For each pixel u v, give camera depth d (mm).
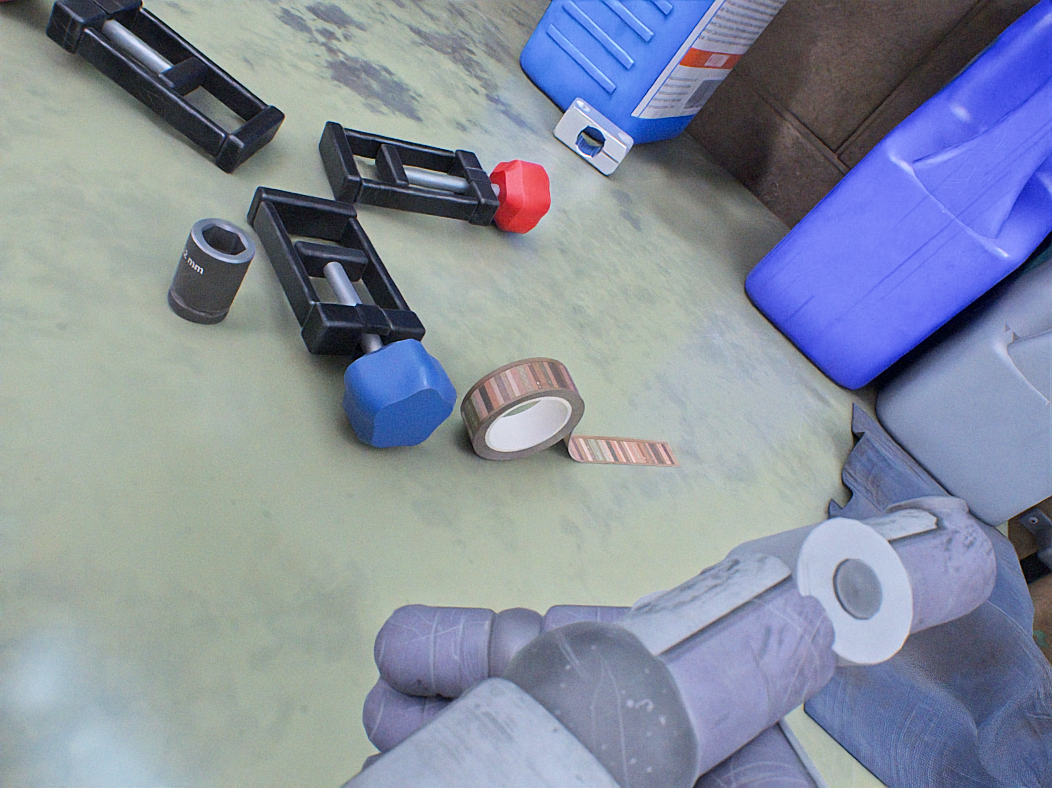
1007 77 476
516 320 364
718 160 760
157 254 265
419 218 374
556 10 559
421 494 262
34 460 197
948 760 315
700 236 578
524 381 266
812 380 519
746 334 507
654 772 80
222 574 205
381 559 236
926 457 517
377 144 368
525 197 386
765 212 715
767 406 455
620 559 297
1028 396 475
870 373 525
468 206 370
